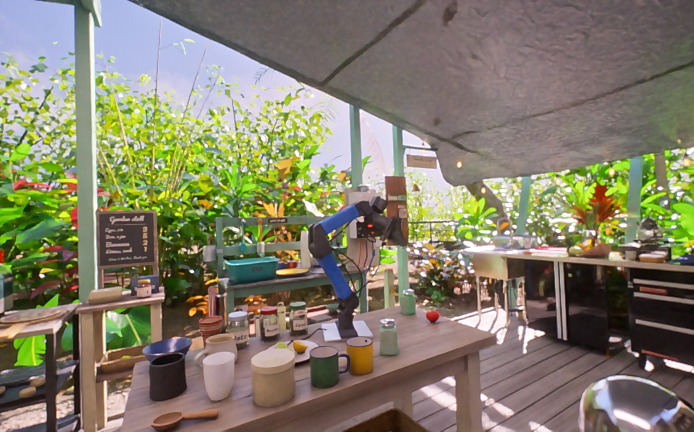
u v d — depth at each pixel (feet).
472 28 6.130
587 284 9.048
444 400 7.020
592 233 9.805
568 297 9.482
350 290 4.148
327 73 8.645
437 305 16.904
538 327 10.267
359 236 9.696
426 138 11.701
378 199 4.447
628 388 3.377
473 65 7.142
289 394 2.613
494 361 8.821
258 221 8.294
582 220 9.964
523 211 14.535
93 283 6.750
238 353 3.628
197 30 7.836
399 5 5.881
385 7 5.986
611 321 8.770
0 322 5.127
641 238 8.599
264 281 7.147
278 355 2.753
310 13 6.529
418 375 3.459
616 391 3.410
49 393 4.905
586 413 3.550
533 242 12.014
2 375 5.676
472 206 23.151
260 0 6.472
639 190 11.180
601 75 6.806
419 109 9.718
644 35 5.704
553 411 6.479
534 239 11.979
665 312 7.621
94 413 5.580
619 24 5.544
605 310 8.689
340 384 2.847
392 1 5.828
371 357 3.073
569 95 7.633
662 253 7.995
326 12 6.394
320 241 3.944
